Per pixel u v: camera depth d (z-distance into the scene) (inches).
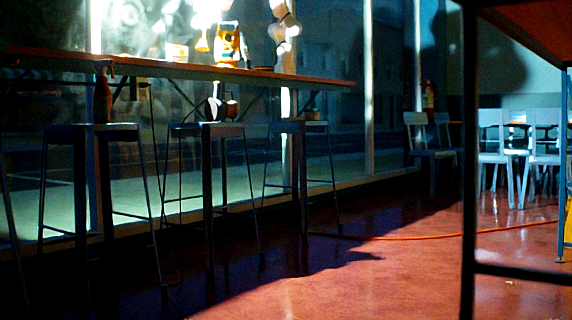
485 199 185.93
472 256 43.85
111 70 83.25
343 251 115.47
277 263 106.37
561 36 65.44
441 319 73.67
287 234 134.17
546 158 157.59
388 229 138.10
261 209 133.64
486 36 233.66
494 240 121.80
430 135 240.95
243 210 139.24
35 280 90.50
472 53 42.93
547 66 218.25
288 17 135.23
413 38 243.22
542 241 118.76
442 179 243.46
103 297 84.84
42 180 81.61
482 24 234.39
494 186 203.77
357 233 133.96
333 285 91.23
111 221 93.23
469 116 43.42
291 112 155.97
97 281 93.72
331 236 131.01
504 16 52.52
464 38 43.26
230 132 102.23
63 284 91.45
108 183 92.03
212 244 96.02
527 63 223.36
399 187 222.43
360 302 82.11
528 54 222.83
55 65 80.74
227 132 101.51
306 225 125.29
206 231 96.03
